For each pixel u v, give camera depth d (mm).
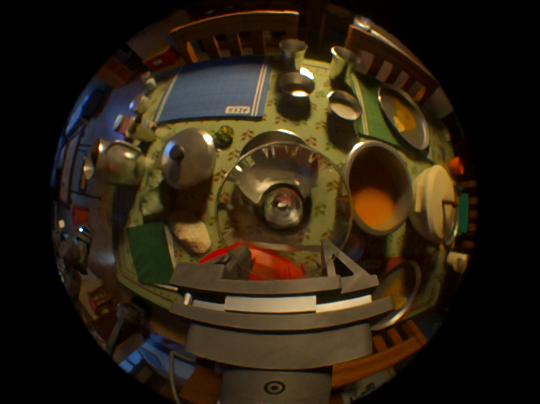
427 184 240
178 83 404
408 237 351
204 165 314
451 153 314
